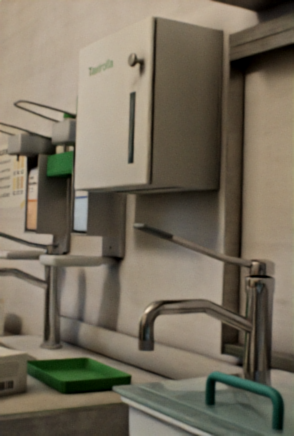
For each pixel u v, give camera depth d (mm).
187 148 1249
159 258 1453
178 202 1400
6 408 1091
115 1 1662
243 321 1015
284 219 1133
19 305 2125
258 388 558
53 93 1959
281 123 1147
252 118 1211
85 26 1798
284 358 1077
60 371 1392
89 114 1402
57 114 1929
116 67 1311
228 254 1214
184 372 1322
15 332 2148
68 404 1134
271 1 1147
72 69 1856
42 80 2032
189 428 579
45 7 2039
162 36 1222
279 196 1146
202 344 1313
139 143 1228
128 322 1554
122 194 1576
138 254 1527
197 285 1334
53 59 1969
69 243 1826
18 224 2154
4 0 2361
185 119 1247
